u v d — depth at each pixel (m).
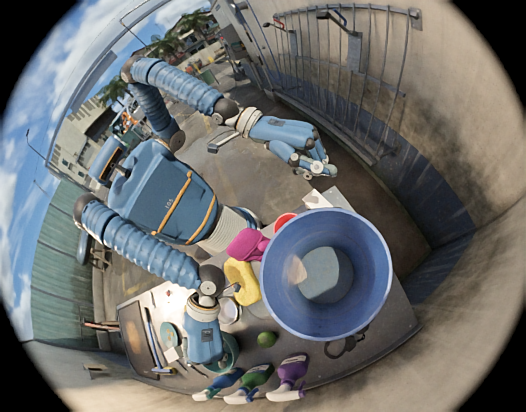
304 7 0.508
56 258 1.364
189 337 0.288
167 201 0.734
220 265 0.668
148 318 0.663
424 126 0.515
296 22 0.716
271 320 0.501
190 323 0.297
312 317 0.340
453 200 0.501
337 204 0.594
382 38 0.348
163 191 0.699
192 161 2.533
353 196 1.339
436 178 0.598
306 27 0.702
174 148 0.714
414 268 0.858
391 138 0.851
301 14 0.596
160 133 0.594
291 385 0.235
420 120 0.520
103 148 0.412
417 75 0.348
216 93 0.346
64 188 2.100
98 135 9.561
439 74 0.224
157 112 0.493
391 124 0.772
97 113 9.457
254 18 1.010
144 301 0.746
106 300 2.171
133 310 0.743
